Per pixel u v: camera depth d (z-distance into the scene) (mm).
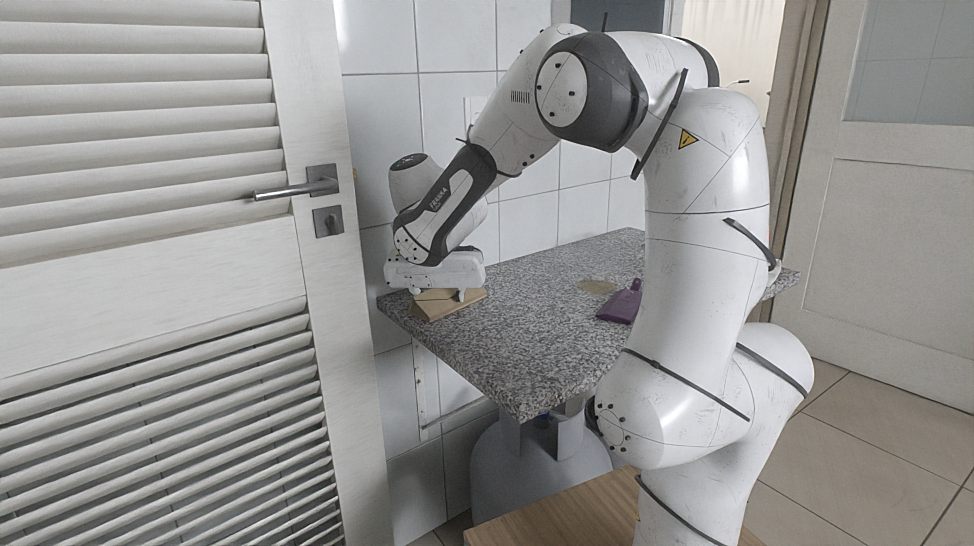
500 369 825
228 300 786
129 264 692
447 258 961
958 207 1718
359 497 1049
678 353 460
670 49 491
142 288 709
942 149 1709
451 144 1126
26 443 819
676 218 456
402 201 864
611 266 1247
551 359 850
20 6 573
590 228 1468
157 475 951
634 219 1576
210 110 708
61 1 588
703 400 452
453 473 1413
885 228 1893
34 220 631
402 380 1223
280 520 1132
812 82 2001
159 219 705
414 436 1293
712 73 527
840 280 2051
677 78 484
